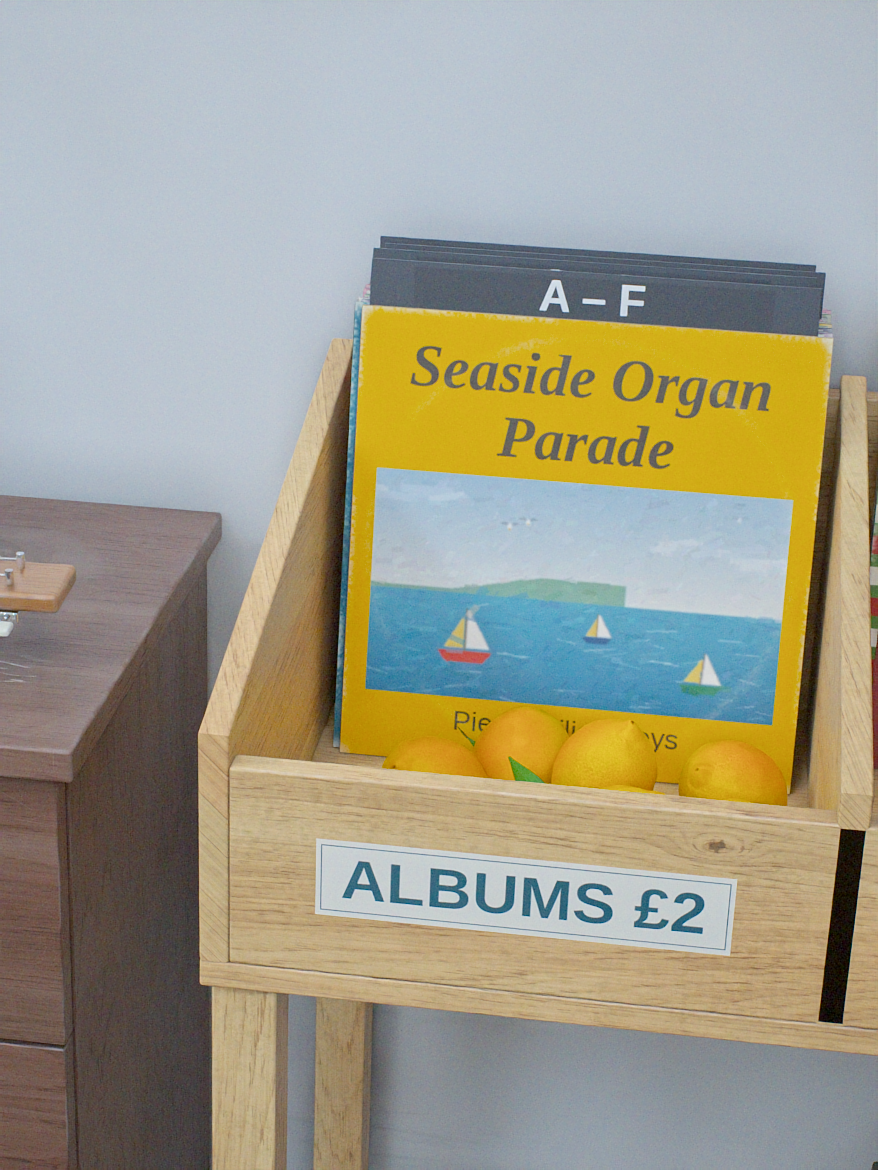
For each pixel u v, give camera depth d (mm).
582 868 1293
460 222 1610
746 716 1563
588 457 1539
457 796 1287
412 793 1291
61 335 1683
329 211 1620
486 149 1588
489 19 1554
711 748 1477
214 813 1313
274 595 1399
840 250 1581
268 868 1322
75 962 1431
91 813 1439
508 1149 1904
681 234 1592
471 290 1531
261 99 1596
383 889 1316
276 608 1409
